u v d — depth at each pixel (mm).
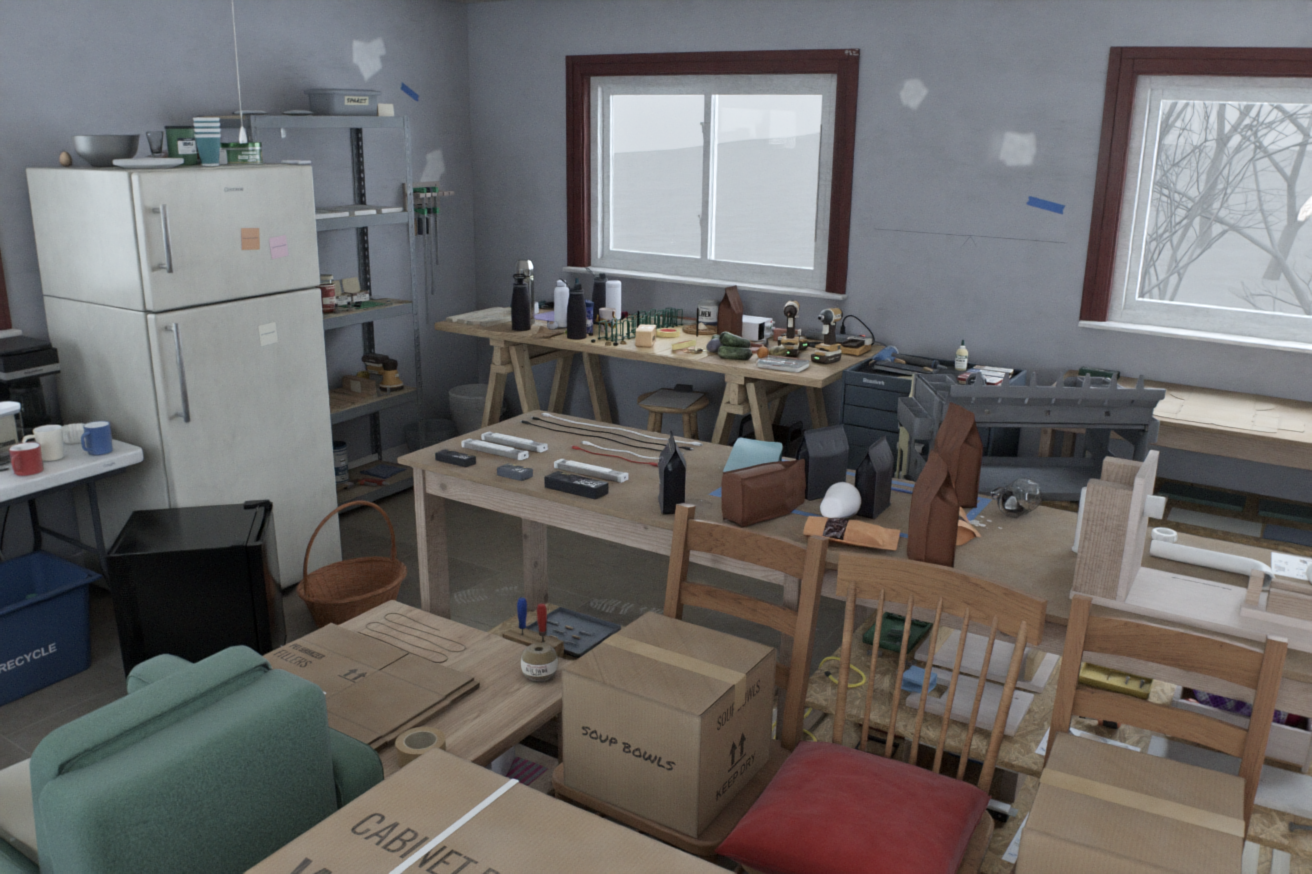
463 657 2775
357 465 5359
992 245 4346
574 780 2184
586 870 1439
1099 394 2989
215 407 3655
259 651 3326
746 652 2202
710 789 2059
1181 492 3933
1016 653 2043
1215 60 3734
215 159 3648
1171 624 2062
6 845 1984
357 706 2486
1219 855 1576
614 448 3146
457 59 5493
